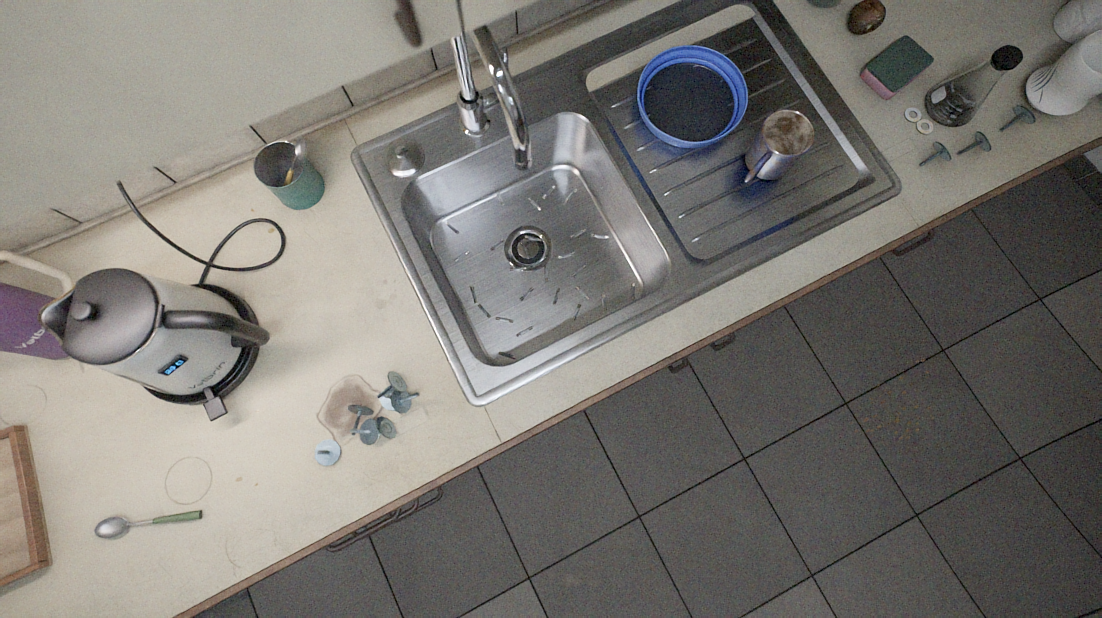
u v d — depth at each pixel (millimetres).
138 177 978
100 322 759
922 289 1932
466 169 1092
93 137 435
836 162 1061
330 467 932
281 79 468
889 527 1761
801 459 1806
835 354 1882
